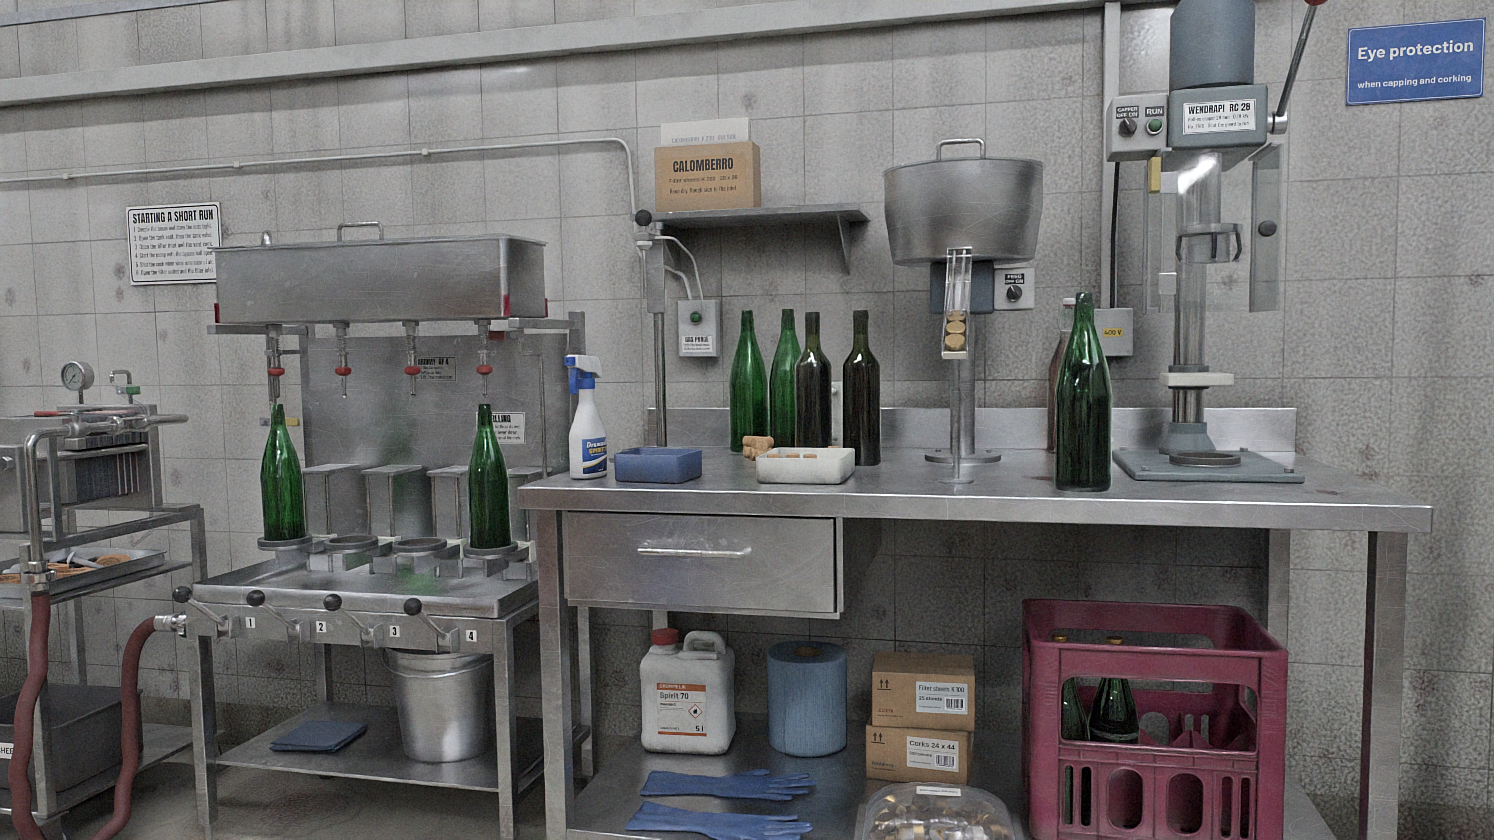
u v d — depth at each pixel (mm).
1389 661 1485
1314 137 2066
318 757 2234
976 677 2321
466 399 2420
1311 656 2146
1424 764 2110
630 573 1740
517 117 2483
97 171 2795
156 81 2667
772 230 2352
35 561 2081
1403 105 2024
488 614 2000
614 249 2449
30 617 2118
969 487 1670
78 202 2818
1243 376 2134
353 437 2504
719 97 2357
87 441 2331
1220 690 1934
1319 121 2062
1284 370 2114
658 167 2264
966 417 2022
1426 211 2029
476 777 2117
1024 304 1933
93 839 2202
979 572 2300
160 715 2892
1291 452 2084
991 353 2255
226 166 2676
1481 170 2000
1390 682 1487
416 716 2177
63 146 2816
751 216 2187
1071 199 2189
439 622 2028
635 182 2423
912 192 1886
